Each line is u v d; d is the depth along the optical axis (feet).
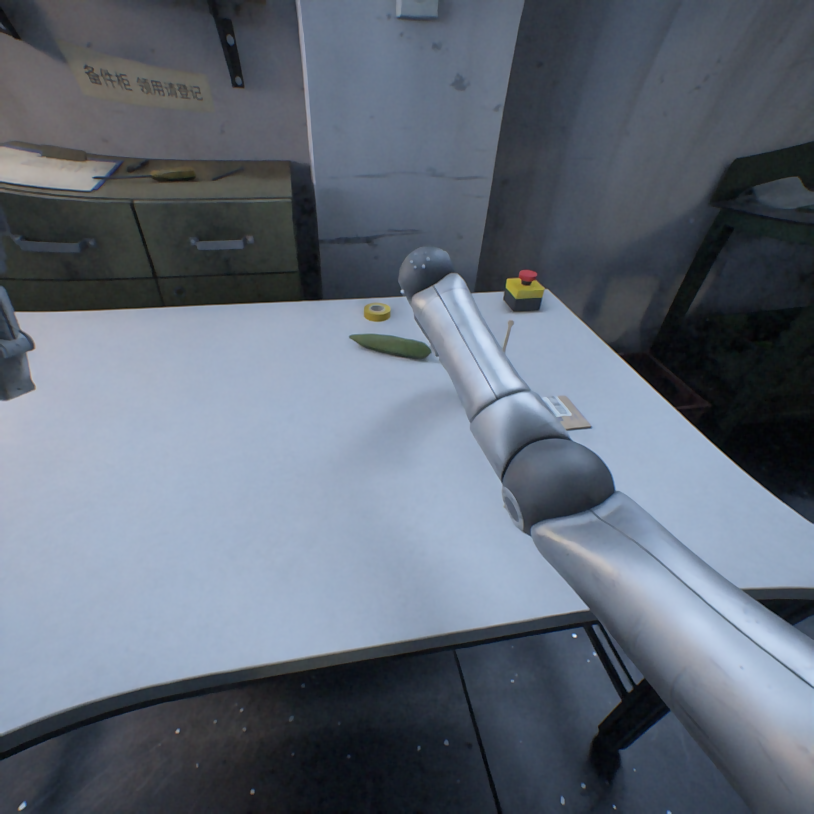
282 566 1.725
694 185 5.391
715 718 0.780
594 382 2.763
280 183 3.688
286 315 3.321
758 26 4.659
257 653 1.477
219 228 3.358
